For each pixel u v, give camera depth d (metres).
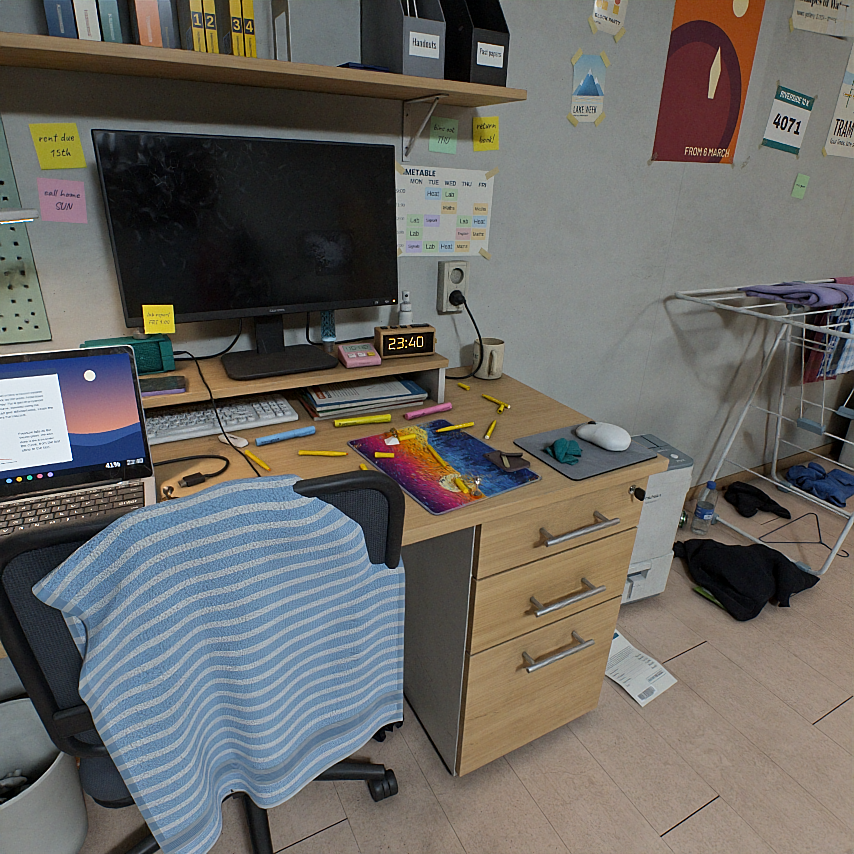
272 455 1.031
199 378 1.084
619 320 1.781
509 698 1.171
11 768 1.097
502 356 1.438
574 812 1.176
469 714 1.125
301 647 0.698
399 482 0.953
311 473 0.974
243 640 0.629
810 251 2.121
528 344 1.644
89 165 1.007
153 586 0.550
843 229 2.170
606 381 1.859
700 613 1.740
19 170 0.964
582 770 1.262
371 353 1.189
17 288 1.013
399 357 1.237
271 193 1.045
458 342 1.527
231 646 0.627
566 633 1.179
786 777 1.257
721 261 1.904
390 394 1.240
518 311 1.582
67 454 0.861
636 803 1.196
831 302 1.617
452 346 1.522
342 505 0.657
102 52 0.801
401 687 0.821
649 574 1.698
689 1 1.460
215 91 1.055
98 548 0.526
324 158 1.073
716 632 1.667
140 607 0.548
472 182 1.368
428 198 1.331
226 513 0.572
